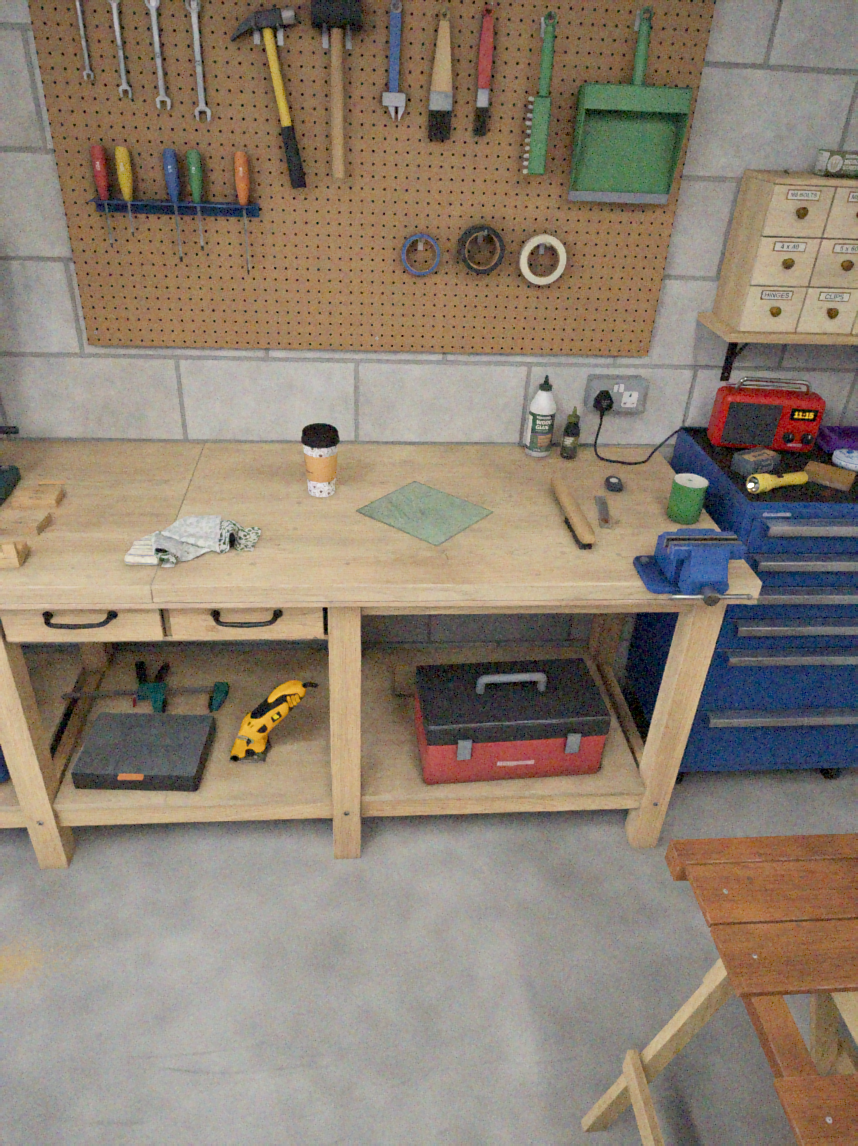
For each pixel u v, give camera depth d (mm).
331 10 1599
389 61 1706
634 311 2030
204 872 2072
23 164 1776
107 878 2044
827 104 1837
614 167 1805
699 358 2135
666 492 2013
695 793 2376
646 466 2142
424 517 1842
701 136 1852
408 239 1878
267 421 2135
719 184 1910
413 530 1789
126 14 1629
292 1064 1687
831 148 1887
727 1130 1618
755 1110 1651
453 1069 1693
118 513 1797
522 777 2080
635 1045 1751
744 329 1916
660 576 1645
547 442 2138
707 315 2038
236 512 1825
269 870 2086
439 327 2013
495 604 1644
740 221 1906
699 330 2095
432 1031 1757
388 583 1604
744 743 2232
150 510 1815
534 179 1850
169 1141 1557
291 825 2211
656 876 2124
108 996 1790
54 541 1683
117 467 1994
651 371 2144
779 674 2105
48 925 1928
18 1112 1588
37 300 1929
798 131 1863
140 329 1959
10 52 1668
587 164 1798
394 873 2095
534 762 2056
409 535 1771
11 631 1665
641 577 1654
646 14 1698
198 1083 1647
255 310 1957
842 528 1836
